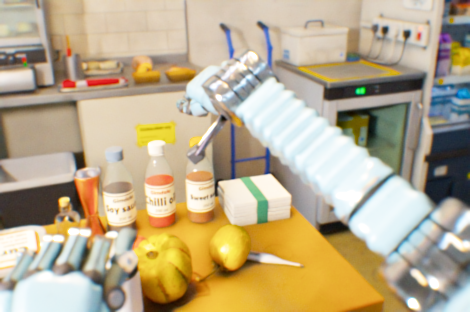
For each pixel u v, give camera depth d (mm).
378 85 2234
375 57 2686
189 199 888
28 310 364
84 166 2572
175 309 678
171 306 684
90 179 807
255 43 2660
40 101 1901
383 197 404
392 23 2450
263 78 506
